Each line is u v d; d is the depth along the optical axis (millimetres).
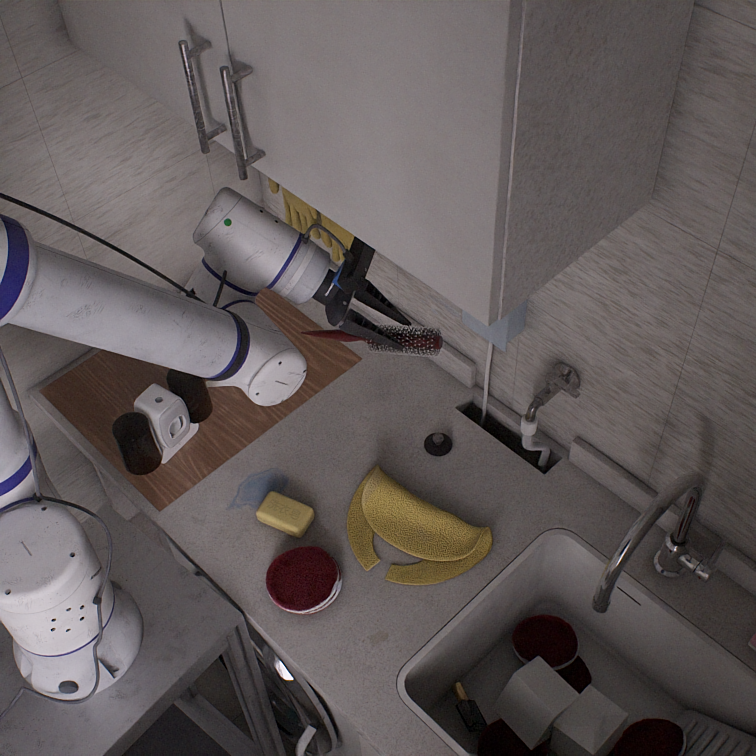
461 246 1139
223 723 2312
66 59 1632
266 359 1425
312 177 1296
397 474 1816
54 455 2129
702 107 1189
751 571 1610
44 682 1525
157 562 1699
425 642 1609
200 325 1320
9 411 1409
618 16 1014
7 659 1596
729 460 1521
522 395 1846
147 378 1976
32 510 1434
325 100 1172
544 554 1761
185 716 2210
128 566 1696
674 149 1256
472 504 1770
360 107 1129
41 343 1930
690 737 1676
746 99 1138
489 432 2016
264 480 1816
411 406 1914
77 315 1163
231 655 1693
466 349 1898
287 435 1879
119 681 1567
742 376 1398
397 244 1238
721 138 1194
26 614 1376
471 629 1692
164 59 1410
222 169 2022
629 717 1750
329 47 1107
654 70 1135
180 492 1804
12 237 1071
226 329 1363
